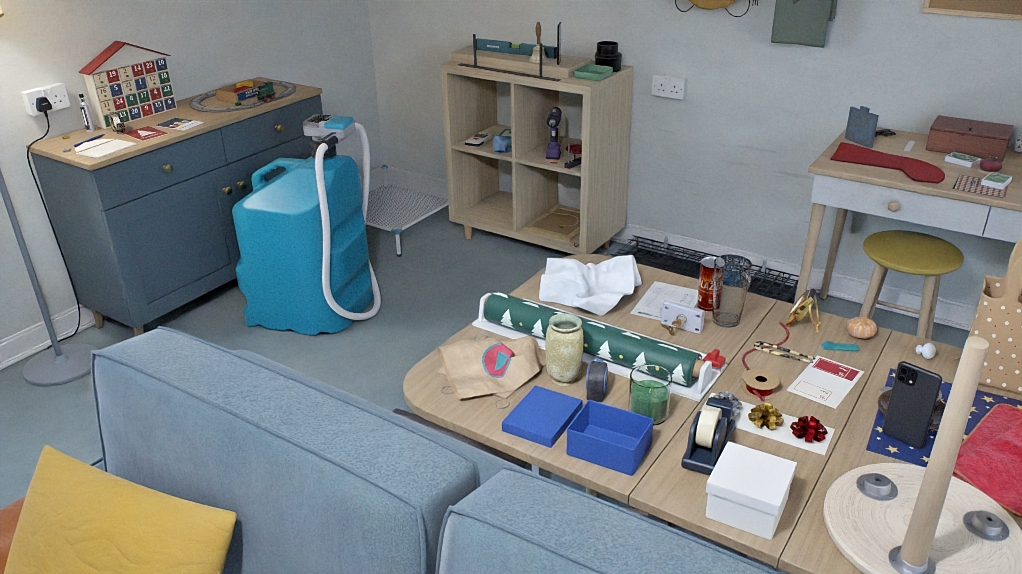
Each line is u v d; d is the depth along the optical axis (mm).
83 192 2936
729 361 1781
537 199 3901
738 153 3500
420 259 3881
